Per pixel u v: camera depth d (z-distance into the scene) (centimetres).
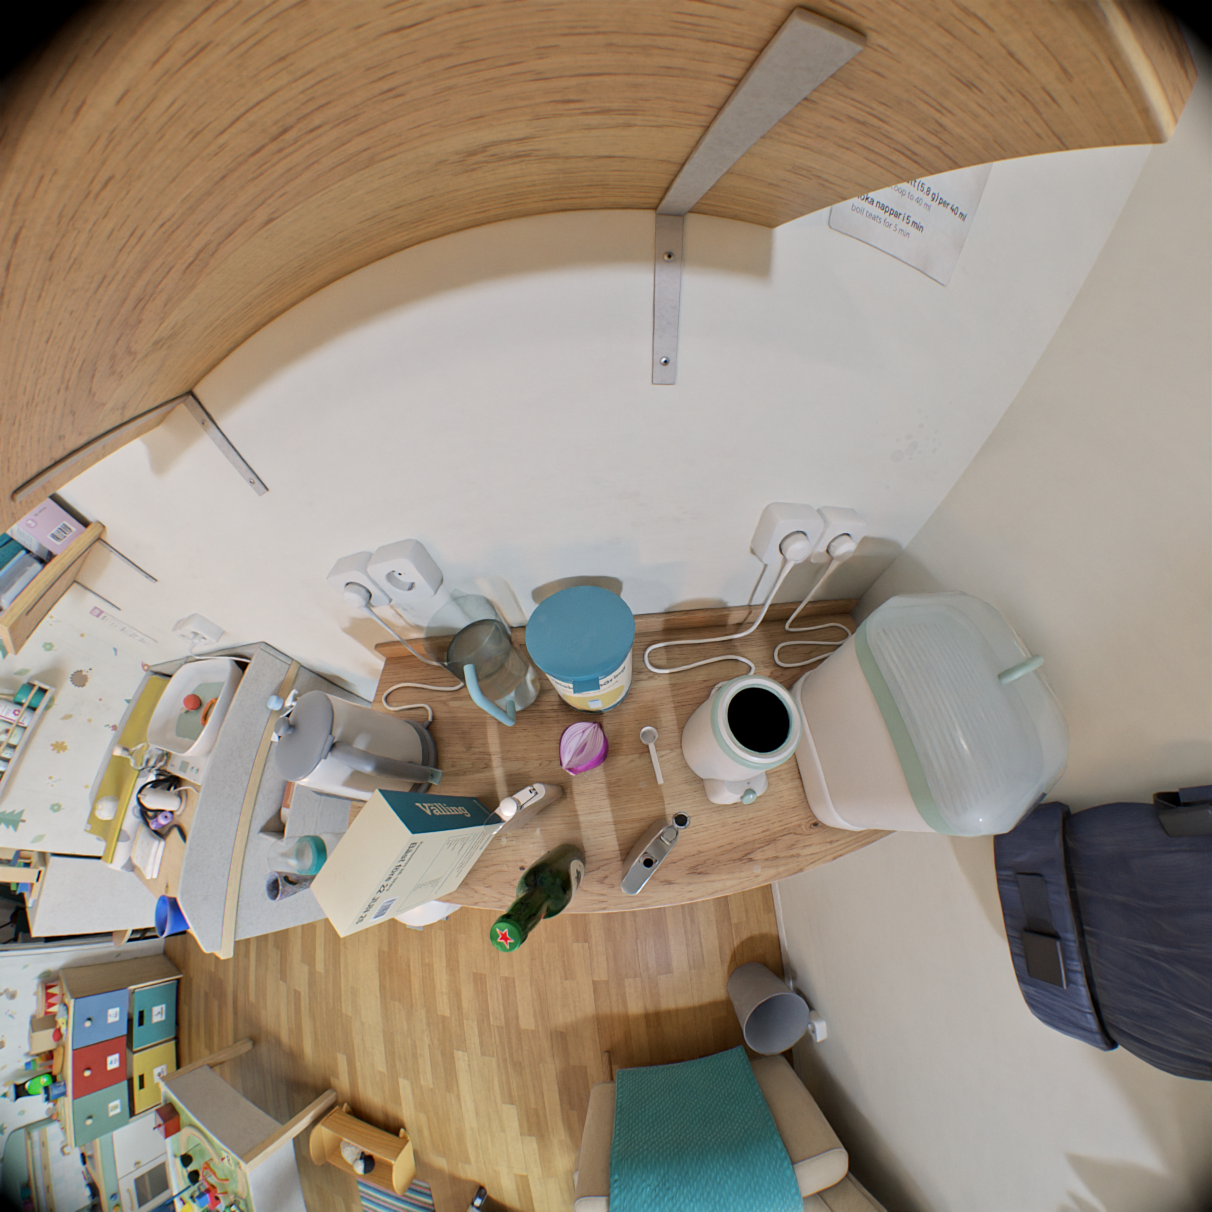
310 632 40.7
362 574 28.1
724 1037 49.8
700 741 31.1
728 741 25.9
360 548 28.4
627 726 42.0
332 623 39.7
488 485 25.6
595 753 34.5
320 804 40.8
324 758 20.1
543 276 11.1
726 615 48.9
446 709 43.7
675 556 37.8
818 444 23.4
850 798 25.0
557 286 11.8
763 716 34.3
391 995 52.9
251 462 14.6
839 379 17.2
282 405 12.2
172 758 25.7
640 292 12.6
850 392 18.0
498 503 27.7
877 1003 25.3
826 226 6.9
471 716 43.1
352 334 10.6
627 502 29.8
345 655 49.7
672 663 47.6
